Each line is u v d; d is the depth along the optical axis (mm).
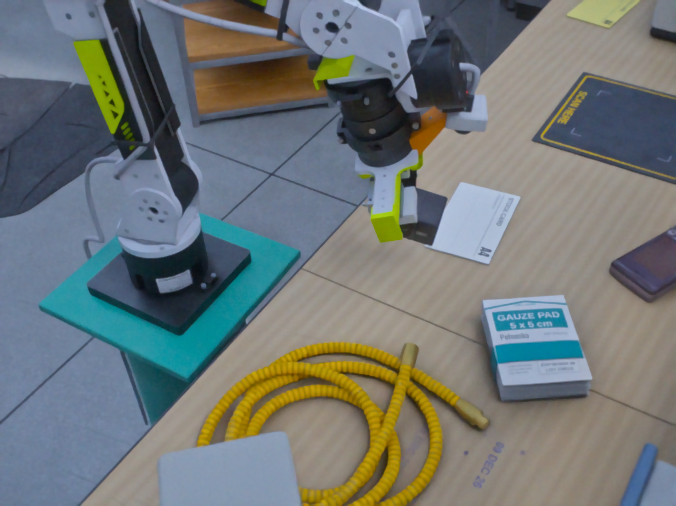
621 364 772
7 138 2630
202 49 2507
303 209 2308
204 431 720
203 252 927
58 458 1723
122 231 879
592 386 754
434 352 792
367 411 720
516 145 1041
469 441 715
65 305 934
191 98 2568
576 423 724
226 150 2538
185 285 918
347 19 634
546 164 1009
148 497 687
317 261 895
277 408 740
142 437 733
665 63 1179
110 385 1865
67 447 1743
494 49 2662
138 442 730
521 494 675
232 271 944
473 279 865
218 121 2662
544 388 734
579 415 731
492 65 1192
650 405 735
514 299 803
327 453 712
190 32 2594
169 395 998
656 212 933
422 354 791
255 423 717
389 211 706
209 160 2503
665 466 319
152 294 920
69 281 964
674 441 706
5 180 2463
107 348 1949
